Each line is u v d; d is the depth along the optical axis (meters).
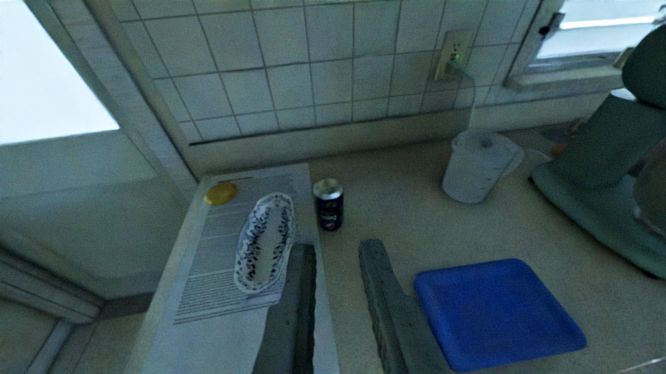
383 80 0.584
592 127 0.465
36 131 0.628
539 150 0.670
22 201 0.758
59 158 0.676
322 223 0.465
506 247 0.439
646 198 0.382
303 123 0.628
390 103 0.633
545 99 0.707
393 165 0.651
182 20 0.433
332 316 0.364
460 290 0.324
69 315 1.110
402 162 0.659
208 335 0.351
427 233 0.473
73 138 0.647
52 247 0.926
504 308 0.303
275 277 0.392
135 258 1.069
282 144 0.648
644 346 0.311
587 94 0.722
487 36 0.553
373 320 0.077
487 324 0.290
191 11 0.427
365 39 0.512
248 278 0.408
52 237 0.888
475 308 0.305
